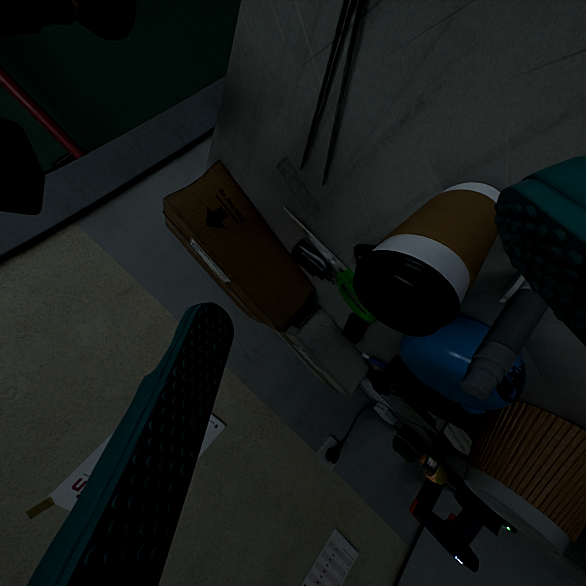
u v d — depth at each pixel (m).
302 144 0.255
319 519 0.780
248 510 0.683
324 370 0.538
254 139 0.303
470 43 0.133
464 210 0.149
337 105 0.193
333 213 0.296
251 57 0.228
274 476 0.713
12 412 0.485
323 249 0.358
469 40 0.133
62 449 0.516
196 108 0.589
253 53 0.224
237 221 0.415
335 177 0.254
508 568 0.783
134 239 0.556
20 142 0.087
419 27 0.142
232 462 0.661
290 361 0.726
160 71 0.753
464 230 0.141
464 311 0.259
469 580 0.807
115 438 0.074
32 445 0.498
